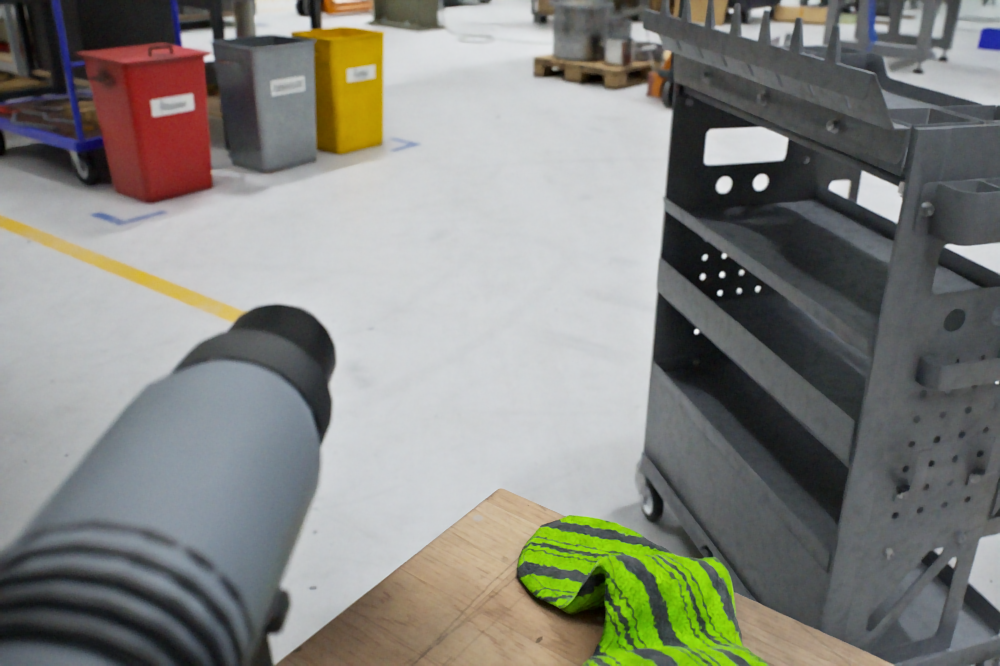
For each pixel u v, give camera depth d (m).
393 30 9.231
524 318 2.948
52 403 2.357
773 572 1.485
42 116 4.304
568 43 6.852
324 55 4.509
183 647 0.182
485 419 2.364
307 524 1.944
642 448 2.266
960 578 1.444
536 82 6.853
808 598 1.391
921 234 1.120
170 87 3.786
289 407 0.264
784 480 1.545
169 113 3.816
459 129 5.348
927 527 1.363
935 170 1.087
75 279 3.102
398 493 2.057
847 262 1.511
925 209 1.093
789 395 1.370
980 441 1.325
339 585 1.776
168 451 0.223
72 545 0.189
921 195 1.092
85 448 2.175
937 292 1.404
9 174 4.186
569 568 0.539
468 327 2.870
